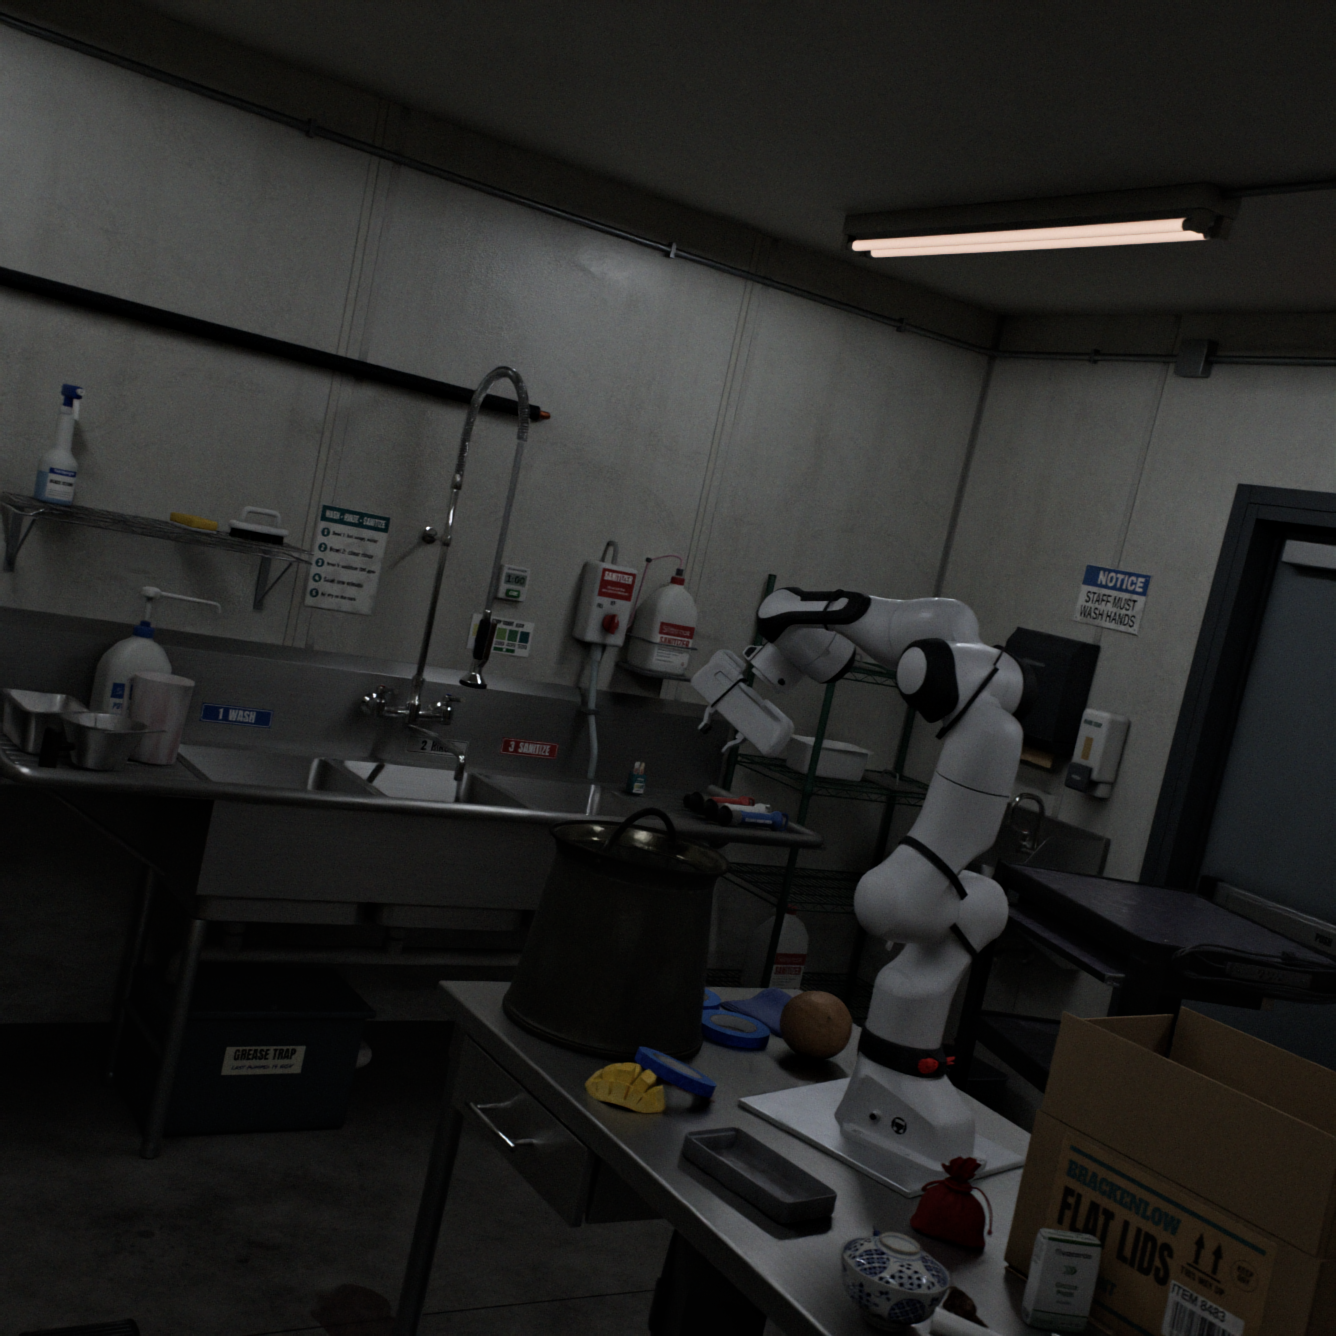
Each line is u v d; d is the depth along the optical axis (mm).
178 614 4234
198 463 4187
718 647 5135
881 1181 2192
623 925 2444
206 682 4243
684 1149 2127
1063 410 5179
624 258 4699
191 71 4009
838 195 4182
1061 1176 1966
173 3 3806
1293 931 4319
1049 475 5193
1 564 3997
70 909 4244
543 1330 3448
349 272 4293
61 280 3946
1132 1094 1904
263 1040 4048
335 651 4473
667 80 3456
